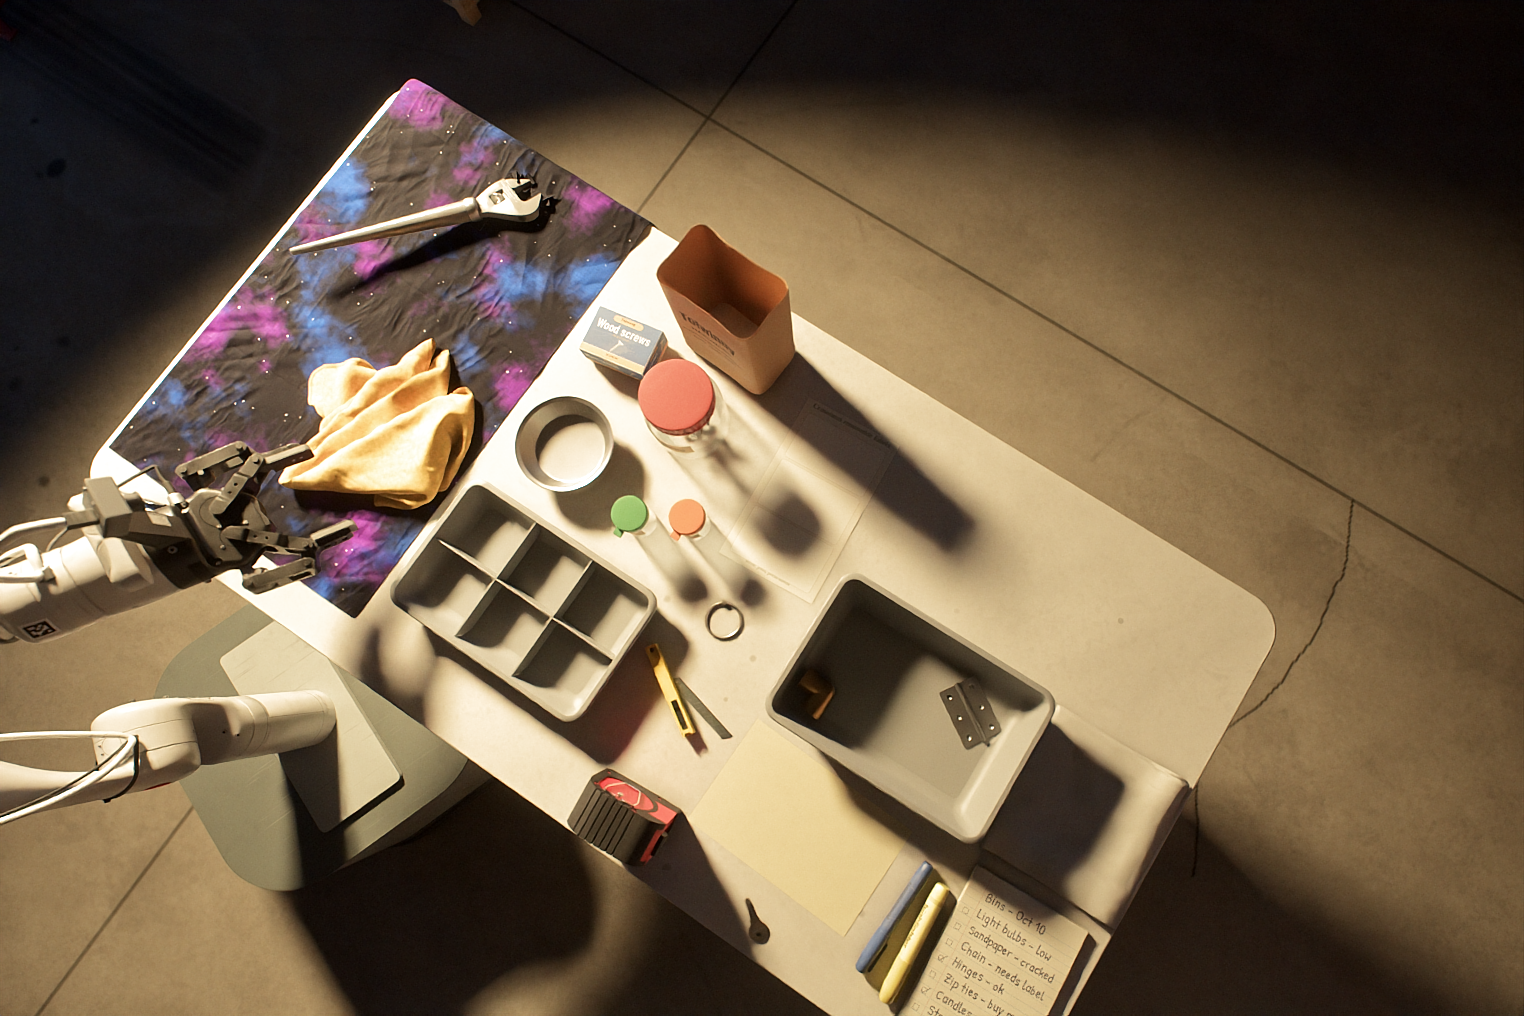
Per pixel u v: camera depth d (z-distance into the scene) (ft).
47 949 4.659
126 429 2.650
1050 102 5.533
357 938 4.658
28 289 5.350
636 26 5.654
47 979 4.632
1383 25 5.616
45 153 5.517
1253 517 5.039
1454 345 5.220
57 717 4.880
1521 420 5.132
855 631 2.517
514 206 2.724
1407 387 5.174
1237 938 4.627
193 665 3.955
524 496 2.607
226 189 5.462
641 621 2.432
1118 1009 4.569
